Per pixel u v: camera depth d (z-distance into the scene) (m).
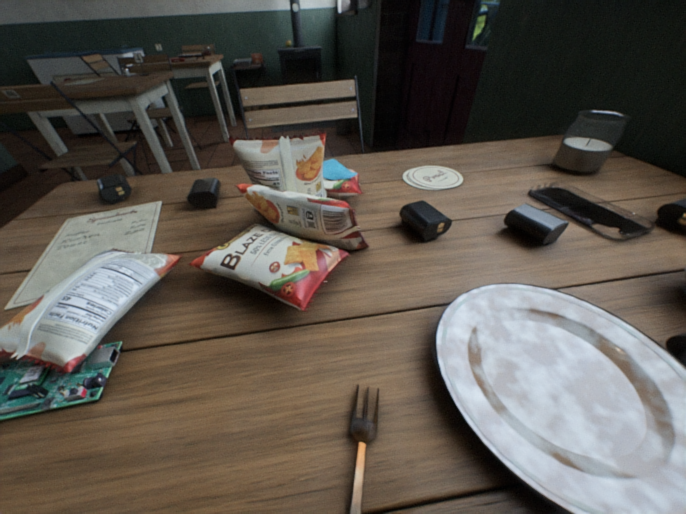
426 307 0.299
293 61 3.595
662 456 0.181
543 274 0.325
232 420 0.219
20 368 0.255
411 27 2.113
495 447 0.184
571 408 0.208
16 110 1.284
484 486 0.182
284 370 0.249
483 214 0.427
